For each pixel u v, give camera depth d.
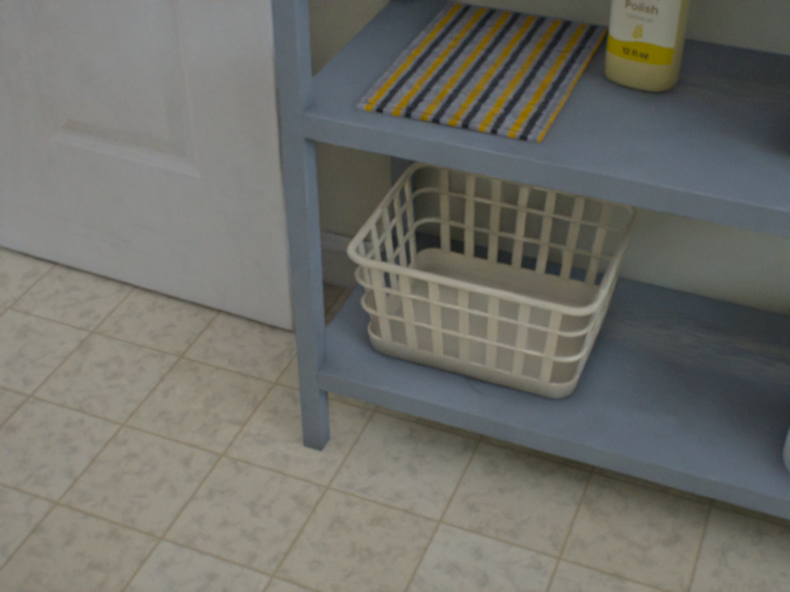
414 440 1.542
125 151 1.647
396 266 1.347
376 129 1.199
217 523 1.429
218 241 1.665
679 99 1.245
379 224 1.729
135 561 1.383
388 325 1.420
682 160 1.144
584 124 1.203
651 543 1.400
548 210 1.504
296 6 1.152
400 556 1.387
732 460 1.316
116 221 1.733
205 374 1.650
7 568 1.375
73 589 1.350
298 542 1.405
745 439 1.343
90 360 1.675
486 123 1.195
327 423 1.519
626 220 1.560
